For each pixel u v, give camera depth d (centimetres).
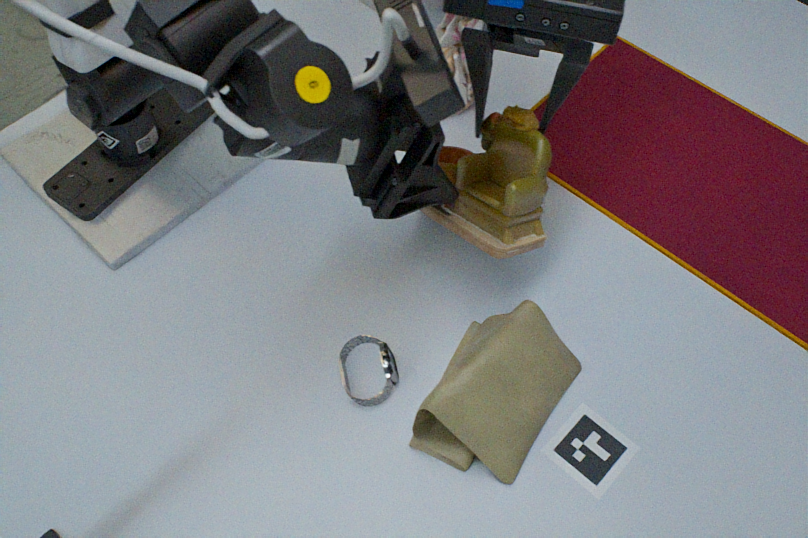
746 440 67.7
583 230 79.9
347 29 96.3
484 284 76.3
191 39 51.6
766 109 89.2
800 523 63.9
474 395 63.6
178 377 70.9
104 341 72.9
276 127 49.8
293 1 99.2
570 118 87.8
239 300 75.3
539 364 66.7
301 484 65.6
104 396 69.9
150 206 79.7
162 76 54.1
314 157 57.6
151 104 86.1
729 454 67.1
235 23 53.4
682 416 68.9
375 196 62.0
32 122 88.3
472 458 65.7
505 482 65.2
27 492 65.2
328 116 49.1
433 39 52.3
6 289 75.9
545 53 94.1
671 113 88.2
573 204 81.7
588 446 67.4
